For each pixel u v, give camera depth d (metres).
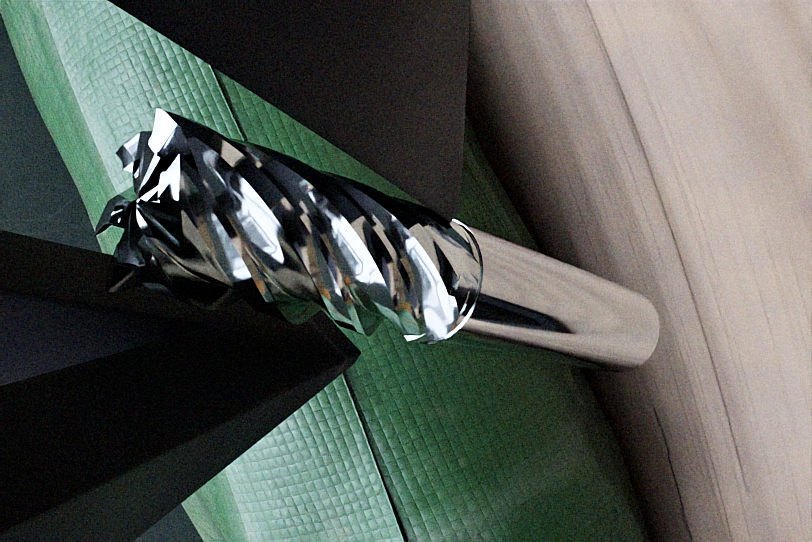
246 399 0.051
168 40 0.132
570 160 0.169
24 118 0.257
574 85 0.160
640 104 0.146
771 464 0.145
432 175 0.051
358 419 0.124
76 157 0.150
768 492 0.147
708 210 0.141
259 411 0.053
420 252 0.060
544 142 0.174
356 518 0.124
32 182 0.256
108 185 0.142
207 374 0.052
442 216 0.062
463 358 0.130
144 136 0.050
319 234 0.053
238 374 0.054
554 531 0.131
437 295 0.063
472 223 0.147
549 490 0.132
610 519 0.136
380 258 0.056
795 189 0.122
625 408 0.180
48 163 0.260
